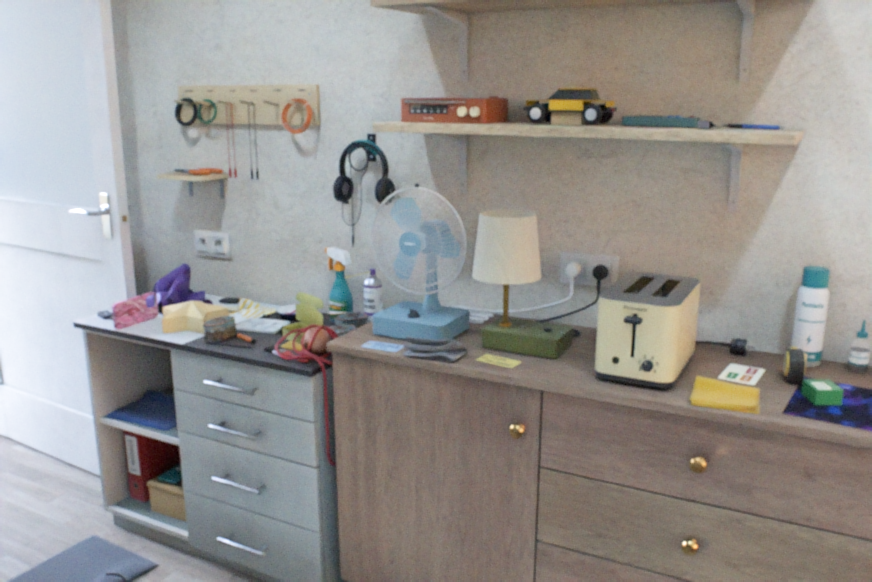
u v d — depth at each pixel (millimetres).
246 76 2431
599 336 1658
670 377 1611
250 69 2418
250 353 2101
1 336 3115
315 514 2093
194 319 2267
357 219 2277
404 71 2172
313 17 2271
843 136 1704
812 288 1723
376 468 1962
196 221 2664
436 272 1913
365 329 2042
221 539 2234
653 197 1930
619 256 2003
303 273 2496
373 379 1904
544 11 1954
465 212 2180
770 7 1715
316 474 2061
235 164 2529
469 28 2056
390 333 1967
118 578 2273
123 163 2517
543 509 1761
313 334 2042
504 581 1855
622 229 1984
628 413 1615
